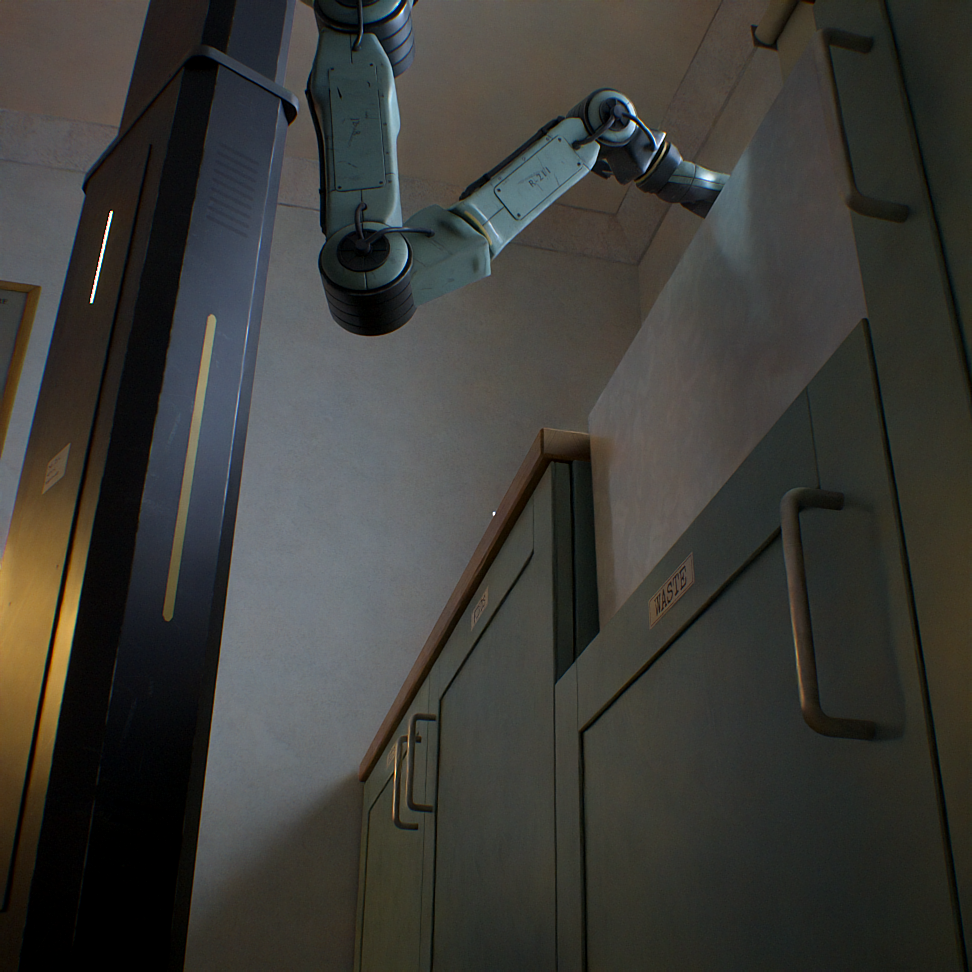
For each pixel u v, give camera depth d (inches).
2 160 113.86
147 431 38.63
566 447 52.26
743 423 36.13
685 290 42.12
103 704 34.32
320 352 112.69
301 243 117.96
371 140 56.11
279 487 105.28
